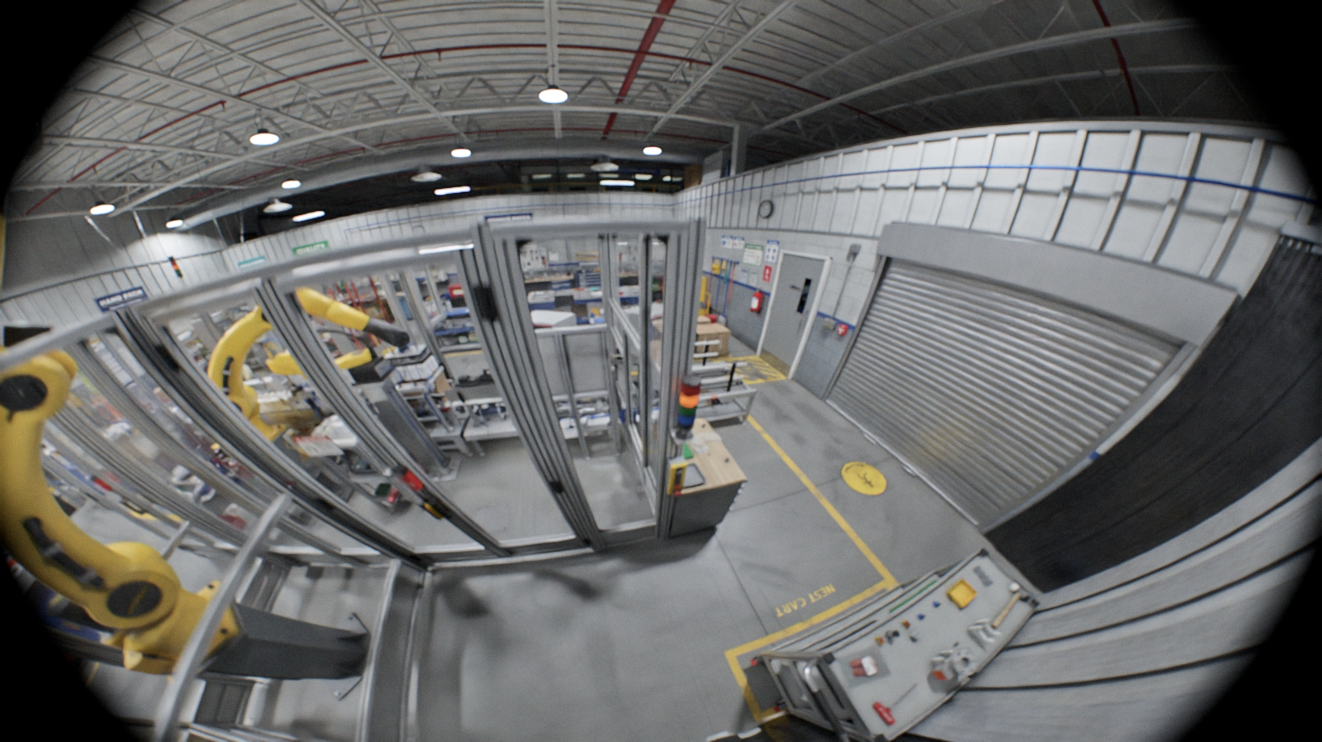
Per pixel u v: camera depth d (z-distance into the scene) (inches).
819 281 124.90
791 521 77.80
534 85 134.86
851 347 118.68
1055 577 37.17
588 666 41.20
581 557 67.20
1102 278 31.06
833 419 125.17
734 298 207.37
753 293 182.88
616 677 39.33
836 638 33.73
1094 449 36.81
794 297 144.27
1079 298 36.79
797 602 54.52
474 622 47.03
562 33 82.34
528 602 53.99
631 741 26.73
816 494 86.80
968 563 33.10
